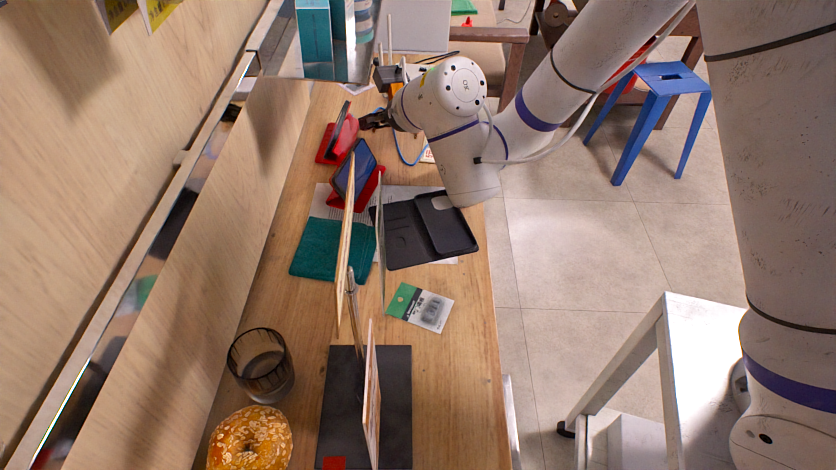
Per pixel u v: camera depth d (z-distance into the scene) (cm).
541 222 197.1
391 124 92.8
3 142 29.9
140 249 39.8
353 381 66.5
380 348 70.1
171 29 49.3
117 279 37.6
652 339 89.3
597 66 64.6
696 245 189.7
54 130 34.0
